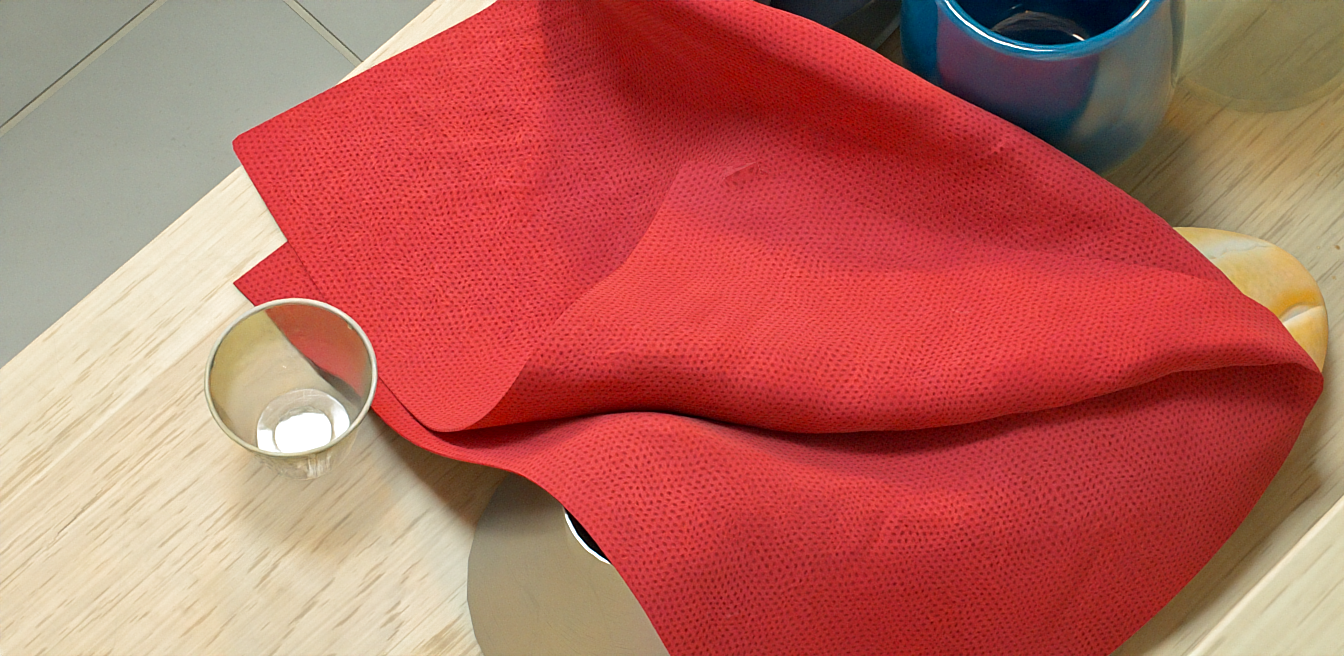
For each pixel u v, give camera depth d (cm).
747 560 99.9
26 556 105.9
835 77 104.1
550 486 100.1
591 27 111.7
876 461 102.3
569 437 101.3
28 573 105.7
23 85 215.9
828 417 101.6
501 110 112.2
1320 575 56.5
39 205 212.3
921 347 102.4
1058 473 102.0
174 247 110.4
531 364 100.9
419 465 107.2
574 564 101.3
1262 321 103.2
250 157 111.7
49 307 209.4
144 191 212.8
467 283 109.7
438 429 104.7
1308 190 111.5
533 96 112.4
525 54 113.1
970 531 101.6
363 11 218.3
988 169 104.5
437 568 105.8
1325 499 106.9
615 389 101.4
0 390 108.3
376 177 111.2
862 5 113.4
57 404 108.1
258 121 214.9
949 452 102.4
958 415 101.6
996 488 101.8
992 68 103.5
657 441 100.5
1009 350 101.9
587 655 102.0
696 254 105.6
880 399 101.4
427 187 111.1
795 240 105.6
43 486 106.9
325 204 110.8
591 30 111.8
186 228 110.7
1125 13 111.6
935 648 102.3
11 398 108.2
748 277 104.7
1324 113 112.7
